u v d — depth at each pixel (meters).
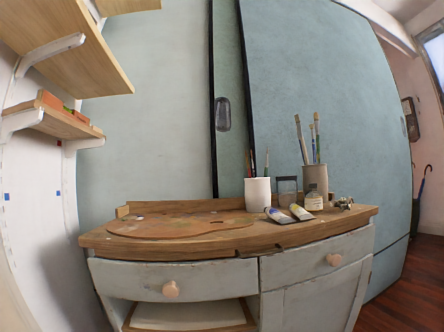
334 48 0.805
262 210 0.500
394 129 0.827
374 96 0.820
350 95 0.777
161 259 0.296
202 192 0.665
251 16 0.734
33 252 0.241
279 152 0.669
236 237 0.308
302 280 0.318
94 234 0.284
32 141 0.303
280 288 0.313
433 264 0.653
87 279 0.456
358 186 0.722
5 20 0.089
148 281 0.270
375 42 0.925
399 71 1.561
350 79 0.794
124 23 0.685
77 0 0.156
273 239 0.318
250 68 0.692
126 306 0.328
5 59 0.149
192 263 0.292
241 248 0.316
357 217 0.357
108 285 0.253
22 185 0.256
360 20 0.936
